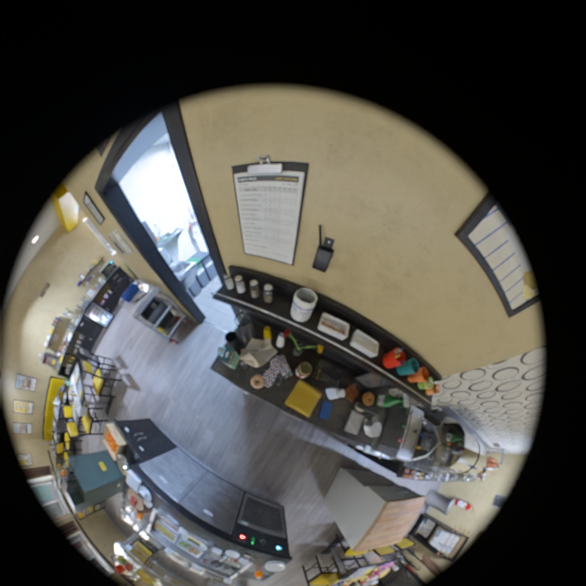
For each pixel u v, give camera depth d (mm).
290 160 102
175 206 963
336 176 108
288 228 283
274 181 160
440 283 157
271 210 244
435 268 143
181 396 1622
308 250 335
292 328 487
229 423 1533
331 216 206
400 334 397
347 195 139
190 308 1600
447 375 332
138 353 1827
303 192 171
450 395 385
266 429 1518
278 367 818
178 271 1397
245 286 558
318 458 1382
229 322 1988
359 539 359
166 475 763
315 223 244
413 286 228
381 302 349
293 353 864
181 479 838
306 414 732
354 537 409
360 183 100
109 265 1428
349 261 299
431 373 383
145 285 1224
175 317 1772
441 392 435
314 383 803
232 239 395
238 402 1622
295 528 980
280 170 126
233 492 1041
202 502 707
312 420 732
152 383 1663
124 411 1468
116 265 1611
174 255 1574
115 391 1568
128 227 387
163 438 1247
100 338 1917
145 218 748
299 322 496
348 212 176
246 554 352
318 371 816
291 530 966
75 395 772
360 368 765
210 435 1472
